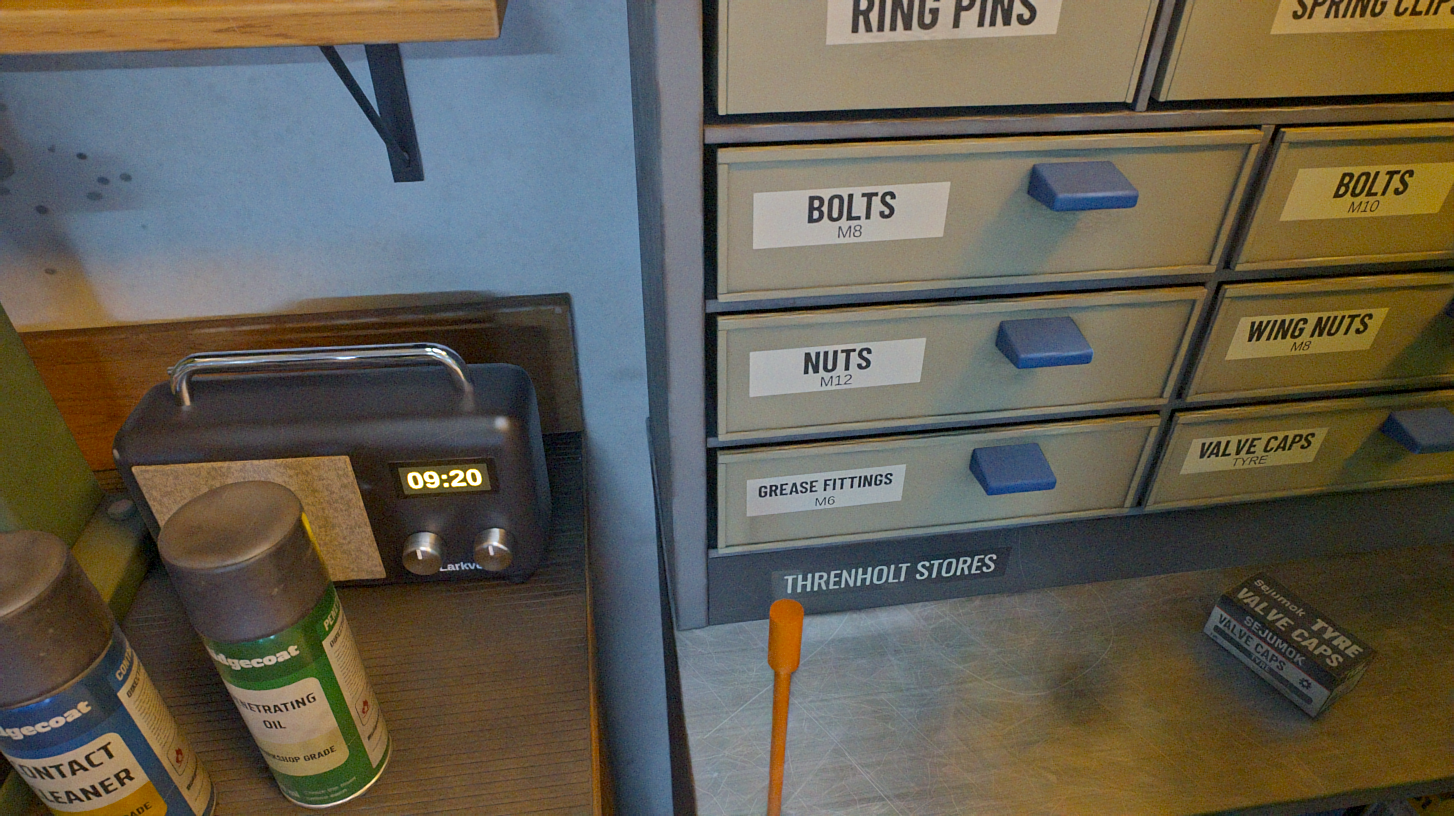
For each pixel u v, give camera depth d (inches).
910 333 20.06
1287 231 19.95
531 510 24.31
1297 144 18.67
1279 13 17.08
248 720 18.78
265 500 17.34
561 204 28.22
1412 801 29.08
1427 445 23.10
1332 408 23.38
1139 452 23.39
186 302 28.20
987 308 19.85
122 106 24.56
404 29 16.85
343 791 20.42
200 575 15.97
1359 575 26.98
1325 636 23.04
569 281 29.84
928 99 17.08
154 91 24.46
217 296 28.24
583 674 23.77
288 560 16.80
